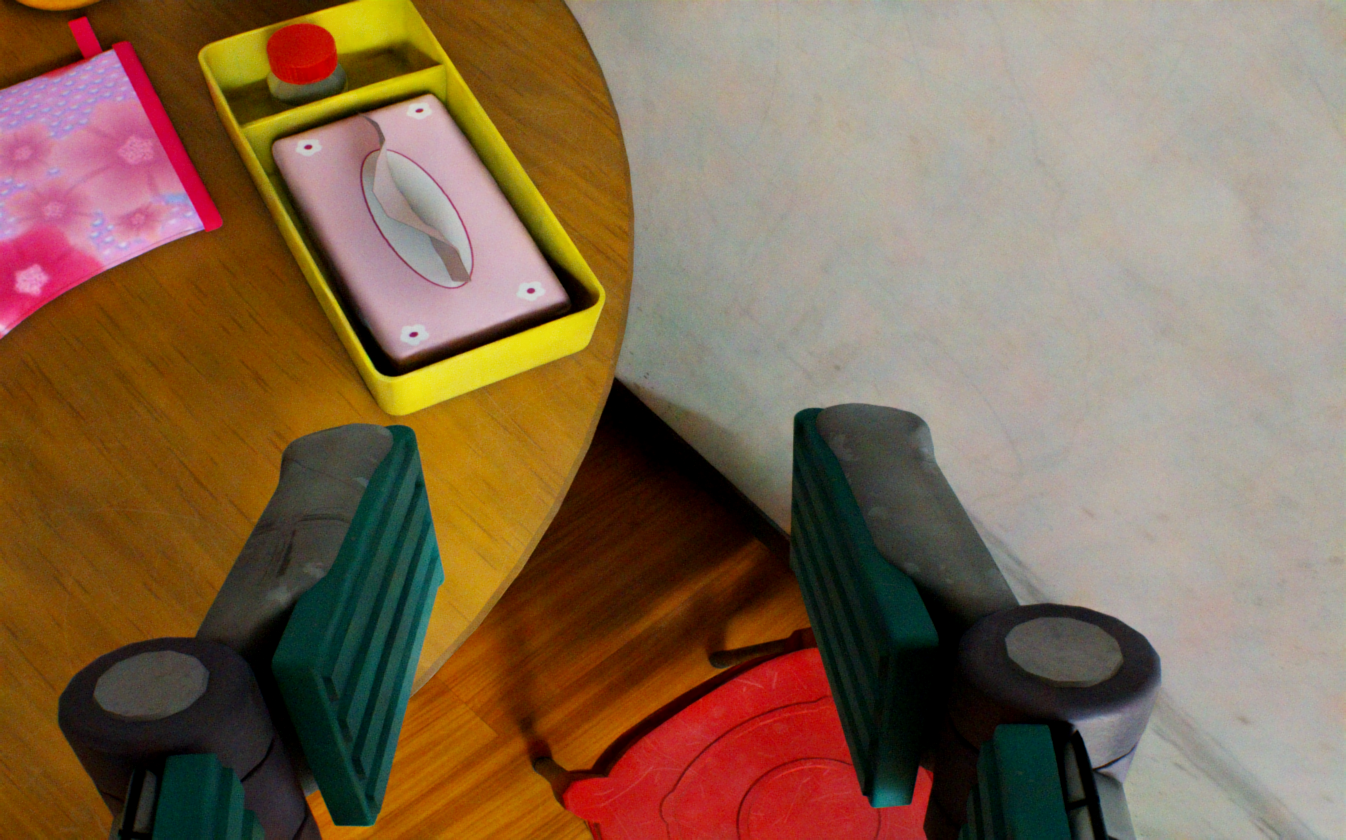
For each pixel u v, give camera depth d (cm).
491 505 61.8
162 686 7.9
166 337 61.9
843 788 88.7
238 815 7.3
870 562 9.4
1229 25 44.0
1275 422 60.0
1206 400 63.2
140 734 7.4
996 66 56.2
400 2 63.9
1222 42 44.9
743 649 121.8
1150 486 73.7
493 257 59.6
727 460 131.4
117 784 7.5
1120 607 88.7
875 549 9.6
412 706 129.3
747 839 85.9
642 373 130.4
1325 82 42.5
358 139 60.7
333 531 10.0
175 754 7.4
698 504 143.3
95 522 57.8
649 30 76.7
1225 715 88.3
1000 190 63.4
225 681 8.0
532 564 137.4
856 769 9.7
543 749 130.0
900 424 11.6
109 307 61.9
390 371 60.1
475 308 58.5
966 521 10.1
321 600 9.1
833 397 99.3
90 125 63.0
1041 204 61.7
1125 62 49.8
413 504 11.9
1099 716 7.4
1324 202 47.1
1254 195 49.9
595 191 69.3
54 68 66.4
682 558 140.6
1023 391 76.9
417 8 72.1
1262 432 61.4
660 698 134.3
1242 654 79.7
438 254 59.0
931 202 69.0
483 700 130.9
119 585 56.9
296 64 59.2
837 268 82.9
